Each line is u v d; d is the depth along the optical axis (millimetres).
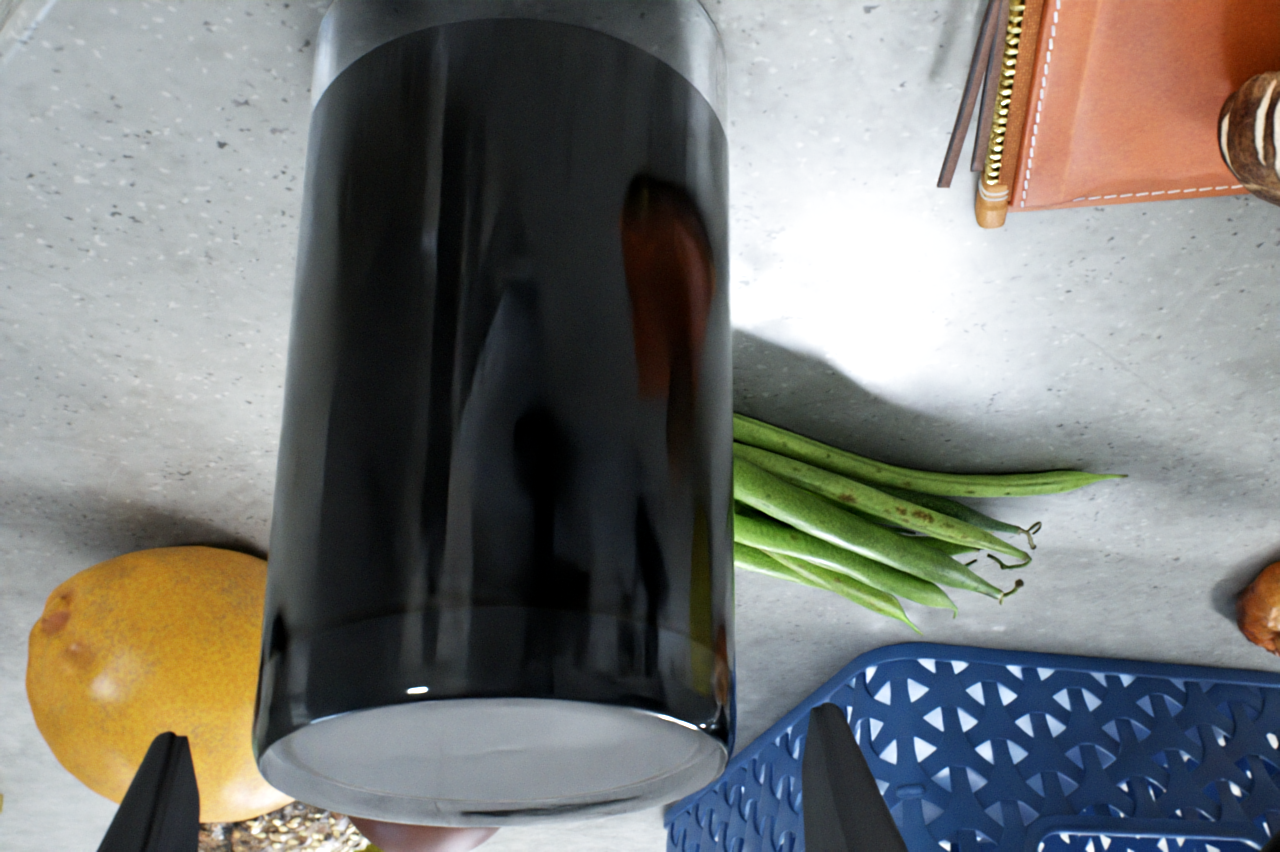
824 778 145
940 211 279
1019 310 312
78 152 251
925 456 369
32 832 639
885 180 270
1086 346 326
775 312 307
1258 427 365
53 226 269
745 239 284
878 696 517
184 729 347
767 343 318
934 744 468
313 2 224
